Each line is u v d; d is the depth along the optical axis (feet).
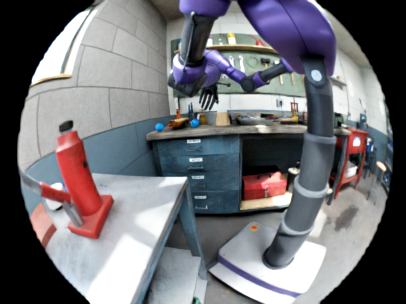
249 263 1.728
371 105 2.347
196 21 0.619
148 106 3.482
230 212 3.710
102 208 0.617
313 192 1.019
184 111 5.087
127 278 0.275
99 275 0.217
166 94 4.741
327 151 0.874
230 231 3.610
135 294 0.212
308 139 1.025
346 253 0.890
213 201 3.618
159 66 3.919
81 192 0.493
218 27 3.751
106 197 0.736
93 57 1.178
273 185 3.790
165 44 4.111
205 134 2.941
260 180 3.996
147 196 0.899
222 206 3.644
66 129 0.428
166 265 1.260
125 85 2.348
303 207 1.108
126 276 0.284
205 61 1.213
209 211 3.748
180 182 1.082
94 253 0.334
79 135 1.304
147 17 2.250
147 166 3.421
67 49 0.564
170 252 1.492
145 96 3.274
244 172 5.580
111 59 1.671
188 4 0.427
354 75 2.659
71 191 0.446
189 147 3.219
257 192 3.889
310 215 1.063
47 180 0.623
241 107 4.810
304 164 1.127
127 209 0.742
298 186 1.189
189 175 3.445
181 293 0.839
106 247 0.407
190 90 1.433
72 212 0.386
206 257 2.765
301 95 4.161
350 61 2.296
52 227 0.258
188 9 0.475
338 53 2.599
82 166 0.520
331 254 1.387
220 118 3.176
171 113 5.159
